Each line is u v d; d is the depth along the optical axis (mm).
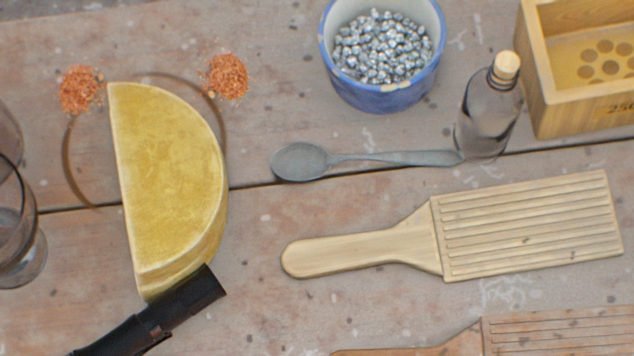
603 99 696
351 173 750
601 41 749
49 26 789
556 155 740
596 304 711
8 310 733
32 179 758
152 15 787
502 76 652
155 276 688
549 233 719
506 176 738
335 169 747
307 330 717
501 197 728
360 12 757
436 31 730
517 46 748
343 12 745
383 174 744
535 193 727
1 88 778
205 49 777
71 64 780
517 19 732
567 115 711
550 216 722
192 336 721
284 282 727
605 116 721
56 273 738
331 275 726
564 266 719
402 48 743
